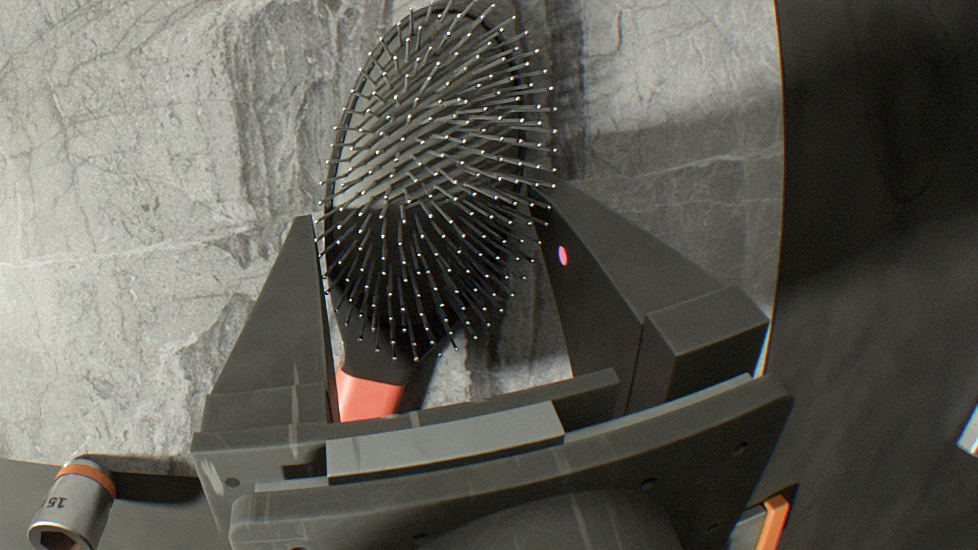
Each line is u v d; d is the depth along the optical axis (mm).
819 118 138
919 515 99
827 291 137
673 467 65
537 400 85
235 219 206
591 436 73
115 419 224
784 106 144
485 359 183
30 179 228
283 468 99
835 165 136
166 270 214
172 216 213
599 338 117
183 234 212
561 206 140
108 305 222
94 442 228
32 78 225
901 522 104
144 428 221
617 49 164
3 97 229
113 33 214
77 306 226
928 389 107
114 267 220
